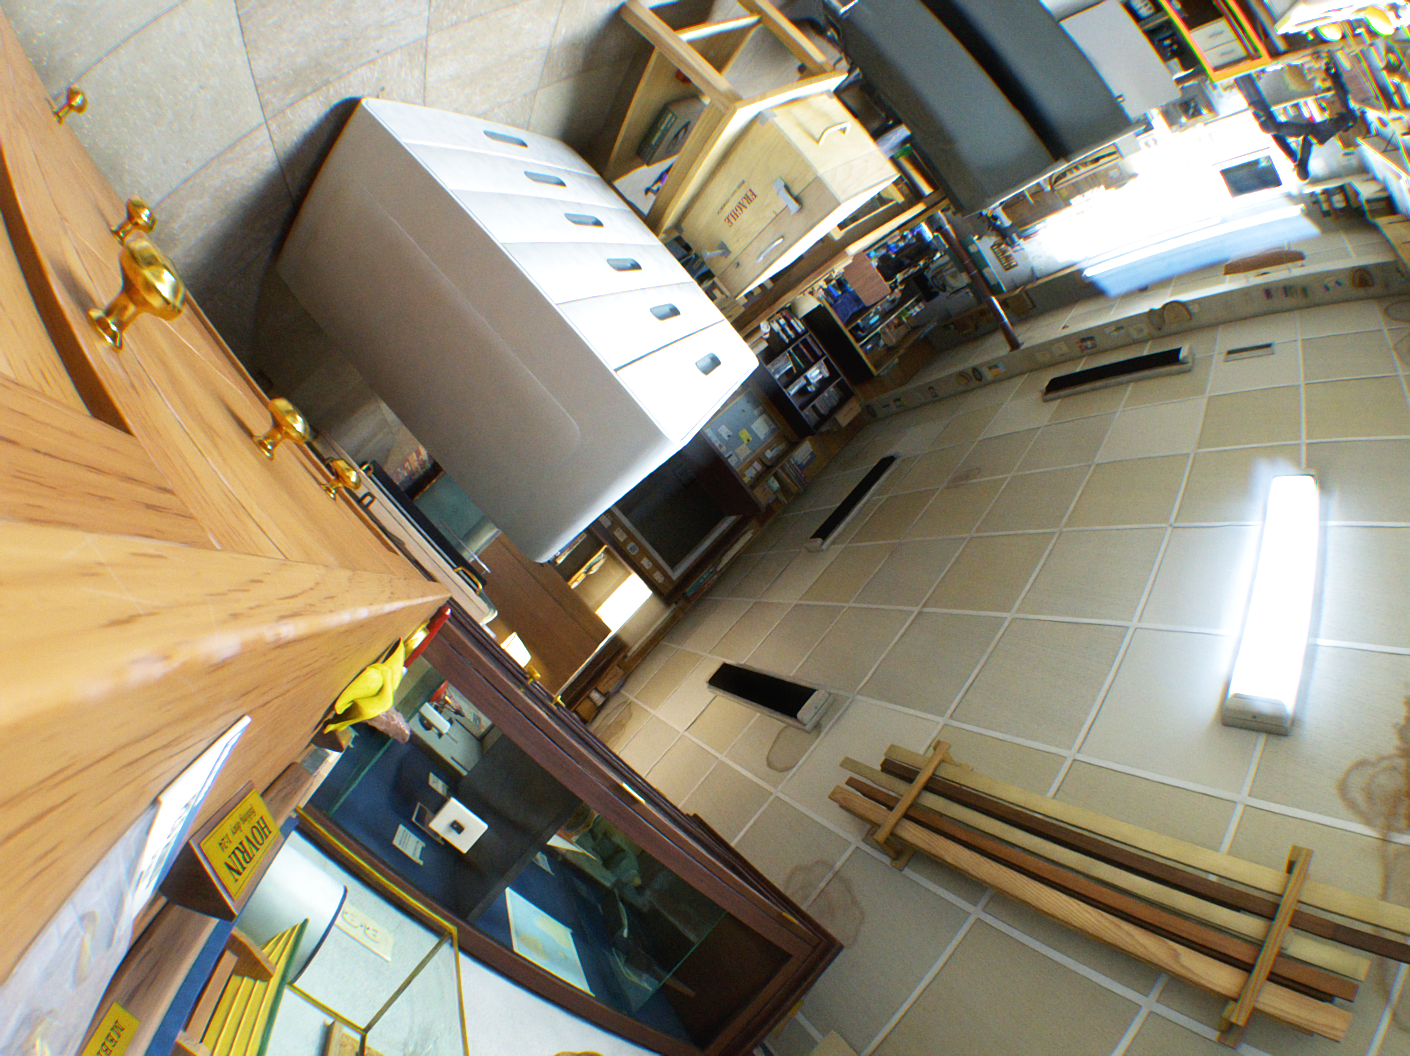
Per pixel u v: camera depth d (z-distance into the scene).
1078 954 1.138
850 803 1.950
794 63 1.376
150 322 0.153
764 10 0.782
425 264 0.670
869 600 3.264
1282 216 2.049
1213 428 2.030
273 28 0.261
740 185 1.082
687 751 3.414
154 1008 0.085
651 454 0.817
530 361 0.753
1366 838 0.690
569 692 4.988
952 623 2.560
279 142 0.465
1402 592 0.873
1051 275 4.582
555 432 0.814
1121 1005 0.954
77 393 0.069
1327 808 0.828
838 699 2.762
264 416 0.366
